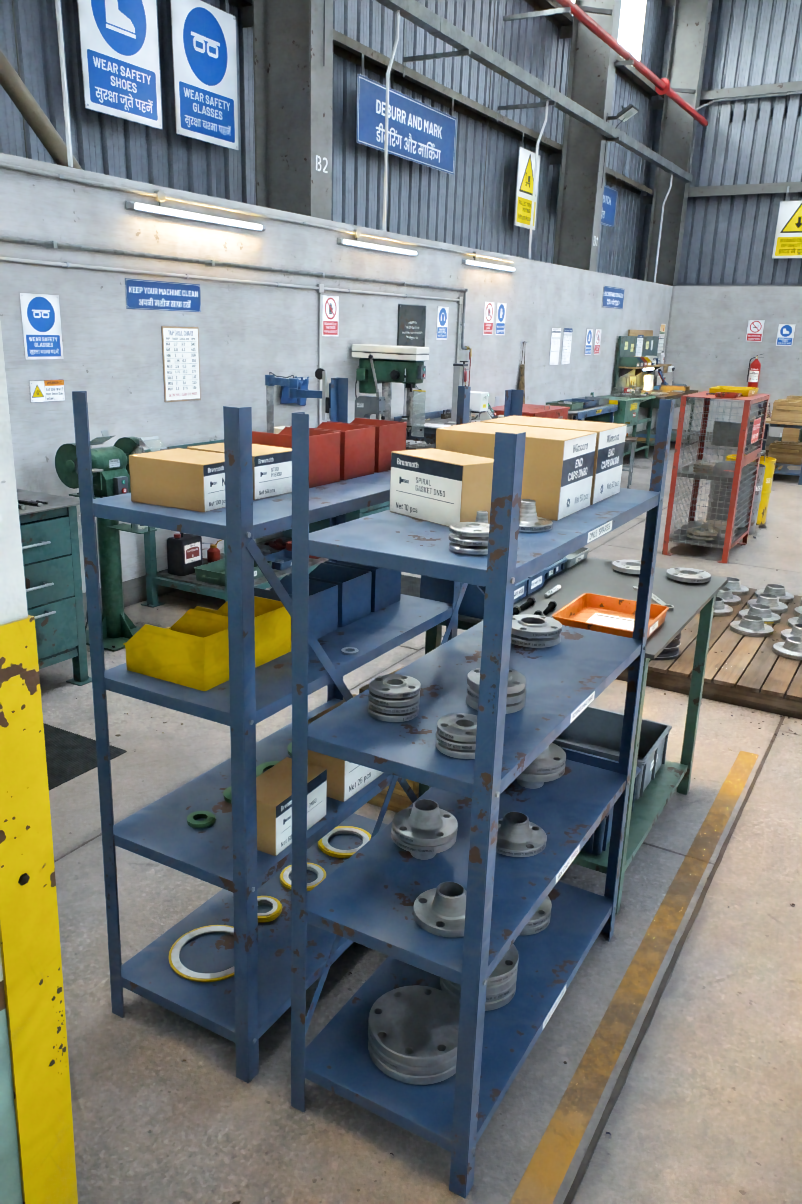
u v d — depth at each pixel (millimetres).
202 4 6070
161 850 2161
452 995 2279
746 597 5924
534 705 2032
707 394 7284
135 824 2267
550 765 2439
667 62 14792
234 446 1757
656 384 15072
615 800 2507
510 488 1496
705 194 14755
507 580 1542
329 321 6987
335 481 2352
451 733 1761
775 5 13953
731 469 7067
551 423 2256
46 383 4890
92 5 5363
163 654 2080
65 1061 778
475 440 2024
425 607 2708
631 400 11907
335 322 7057
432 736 1861
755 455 7524
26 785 690
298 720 1841
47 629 4235
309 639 2069
